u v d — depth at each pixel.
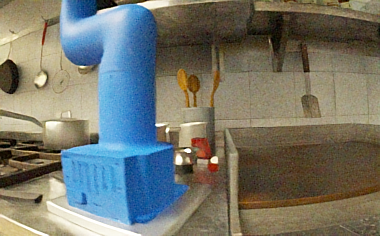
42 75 1.045
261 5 0.641
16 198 0.249
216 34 0.637
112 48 0.252
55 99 1.031
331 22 0.661
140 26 0.258
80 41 0.279
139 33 0.258
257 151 0.708
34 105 1.059
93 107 0.991
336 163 0.441
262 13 0.661
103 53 0.284
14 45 1.103
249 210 0.291
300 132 0.782
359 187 0.269
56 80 1.021
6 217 0.192
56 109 1.030
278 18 0.691
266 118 0.873
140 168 0.220
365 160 0.419
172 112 0.932
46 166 0.435
